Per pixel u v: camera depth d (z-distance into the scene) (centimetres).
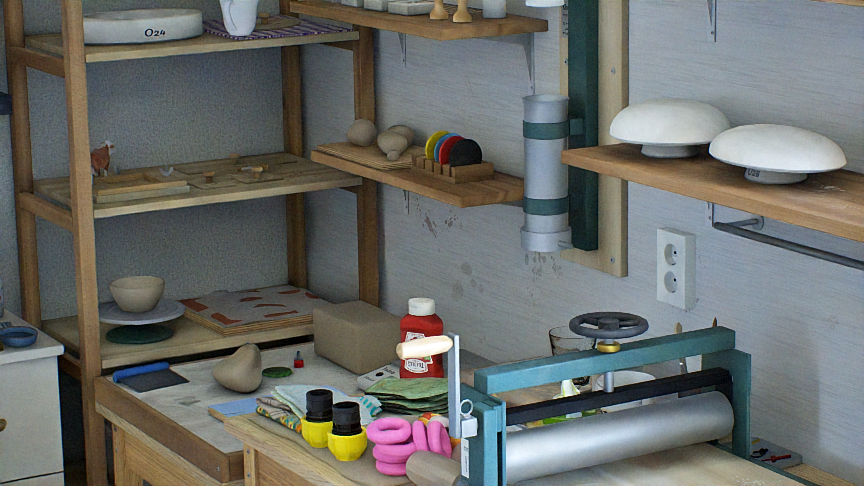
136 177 448.7
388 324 426.5
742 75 346.5
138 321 440.2
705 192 314.8
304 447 353.8
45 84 457.8
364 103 453.1
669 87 364.4
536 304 411.2
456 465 325.9
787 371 346.0
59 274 467.6
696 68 357.1
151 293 444.5
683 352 326.4
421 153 431.1
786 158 309.2
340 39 447.2
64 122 461.7
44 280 466.0
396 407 371.3
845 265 317.3
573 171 385.6
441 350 298.4
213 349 445.1
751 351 353.7
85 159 422.4
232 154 470.5
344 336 427.9
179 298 483.9
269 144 488.6
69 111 420.5
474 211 427.4
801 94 334.2
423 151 427.4
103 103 465.6
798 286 340.8
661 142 333.0
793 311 342.7
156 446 402.0
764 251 347.3
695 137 333.1
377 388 375.1
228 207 486.1
